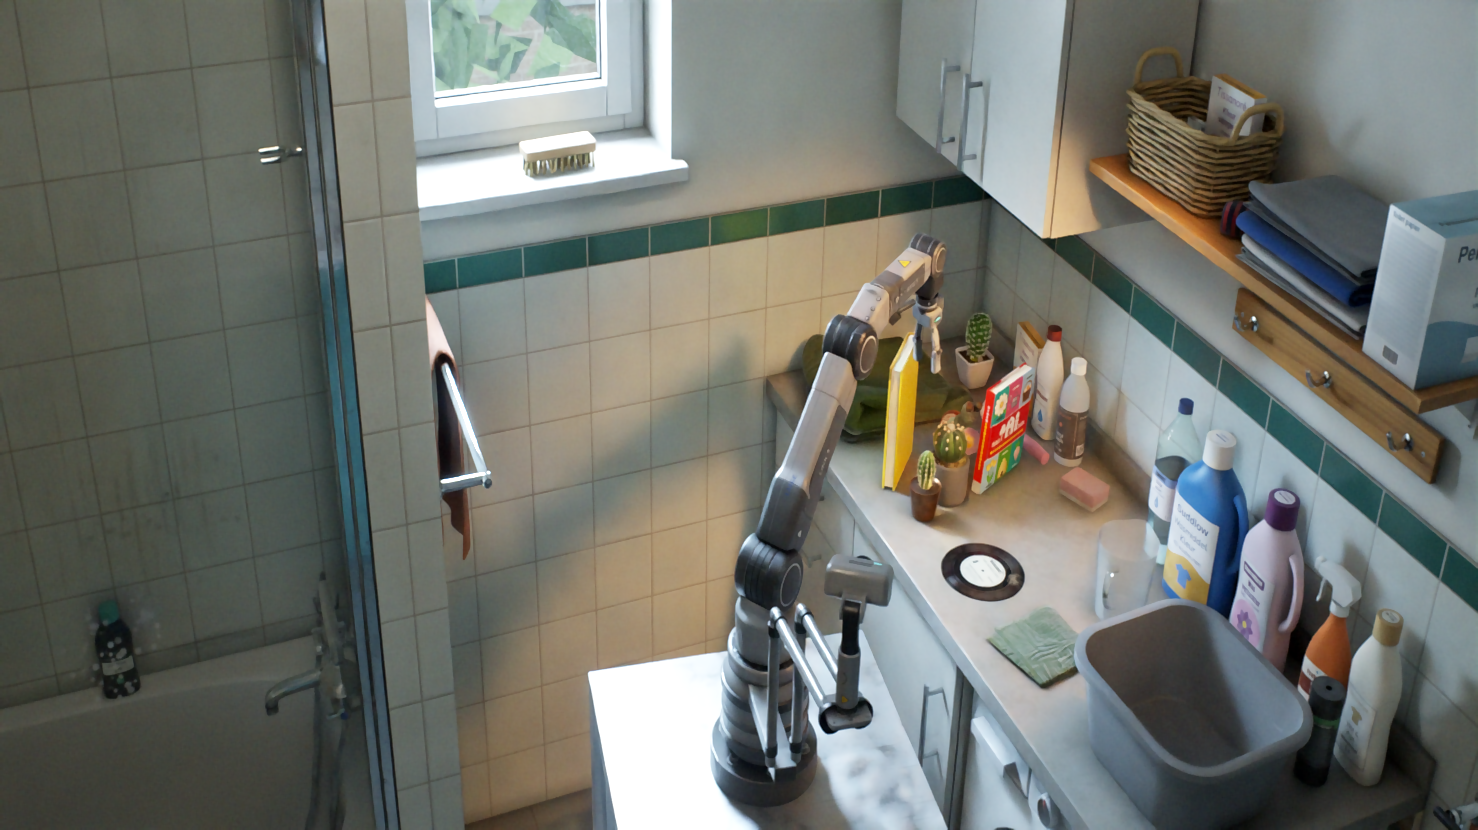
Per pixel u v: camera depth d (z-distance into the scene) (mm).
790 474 2485
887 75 3329
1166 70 2770
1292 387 2646
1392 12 2309
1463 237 1978
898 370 3012
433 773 2597
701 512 3558
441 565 2447
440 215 2964
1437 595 2361
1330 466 2565
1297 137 2552
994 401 3011
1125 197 2643
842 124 3329
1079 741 2502
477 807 3610
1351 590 2425
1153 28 2721
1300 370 2586
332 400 2275
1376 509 2470
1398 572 2439
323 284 2201
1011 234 3502
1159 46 2742
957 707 2829
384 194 2173
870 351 2530
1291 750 2271
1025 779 2637
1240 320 2725
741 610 2502
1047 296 3384
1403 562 2425
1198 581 2747
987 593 2829
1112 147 2785
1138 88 2656
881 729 2735
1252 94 2531
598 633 3565
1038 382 3283
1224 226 2453
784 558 2448
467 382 3173
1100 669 2512
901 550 2938
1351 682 2423
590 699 2847
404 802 2595
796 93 3251
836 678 1977
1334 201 2351
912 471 3174
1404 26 2289
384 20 2079
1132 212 2865
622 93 3259
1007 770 2712
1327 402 2531
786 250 3382
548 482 3350
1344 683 2482
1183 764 2228
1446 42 2214
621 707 2762
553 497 3370
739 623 2504
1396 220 2050
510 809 3655
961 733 2859
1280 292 2299
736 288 3365
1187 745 2493
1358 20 2380
